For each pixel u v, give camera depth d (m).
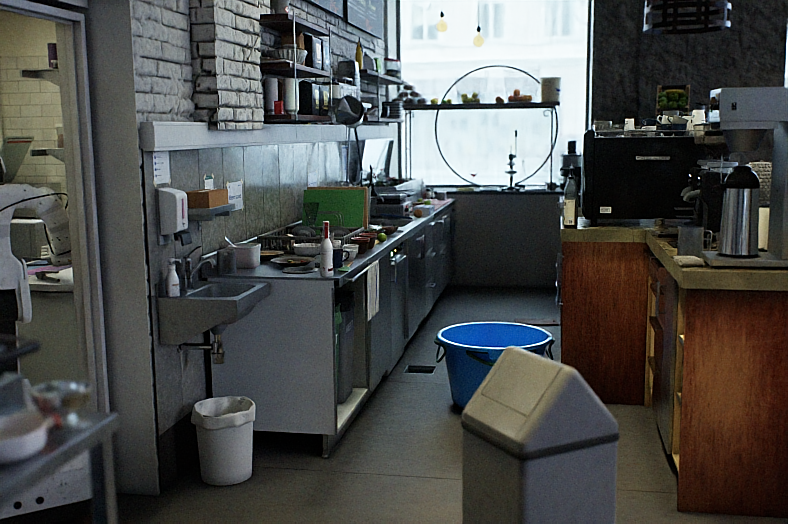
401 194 6.706
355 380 4.761
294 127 5.355
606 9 7.980
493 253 8.527
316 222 5.498
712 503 3.478
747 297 3.331
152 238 3.607
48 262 4.303
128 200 3.528
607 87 8.078
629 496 3.653
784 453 3.396
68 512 3.391
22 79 7.232
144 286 3.574
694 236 3.617
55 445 1.816
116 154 3.507
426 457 4.114
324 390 4.065
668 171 4.718
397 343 5.692
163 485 3.759
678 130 4.684
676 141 4.686
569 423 2.547
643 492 3.692
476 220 8.508
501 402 2.658
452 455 4.136
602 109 8.127
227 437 3.767
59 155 3.812
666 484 3.772
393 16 8.681
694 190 4.396
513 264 8.508
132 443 3.697
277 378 4.099
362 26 7.223
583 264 4.792
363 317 4.697
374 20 7.689
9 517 3.277
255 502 3.634
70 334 3.822
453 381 4.787
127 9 3.405
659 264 4.112
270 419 4.138
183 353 3.931
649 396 4.819
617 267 4.761
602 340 4.837
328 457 4.113
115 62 3.448
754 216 3.372
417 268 6.275
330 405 4.071
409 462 4.054
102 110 3.489
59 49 3.421
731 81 7.860
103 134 3.504
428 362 5.799
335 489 3.758
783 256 3.318
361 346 4.724
